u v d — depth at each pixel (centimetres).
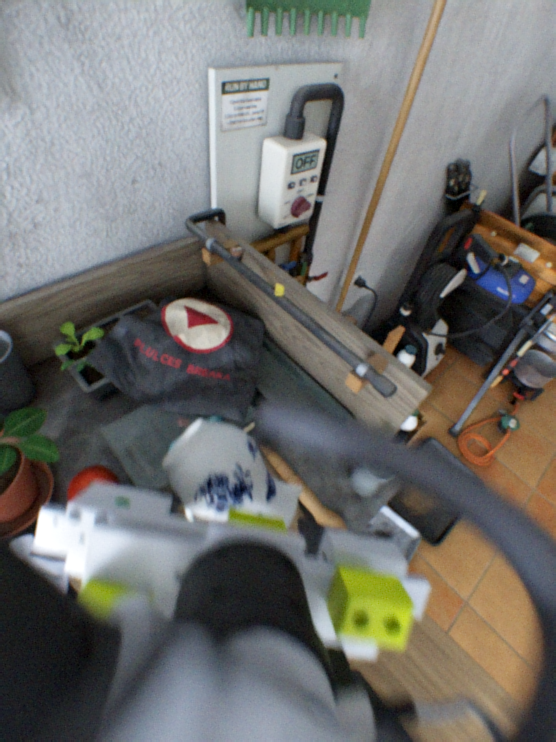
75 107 43.2
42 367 59.7
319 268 112.0
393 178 106.3
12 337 53.8
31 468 44.5
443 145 113.0
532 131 160.8
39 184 46.1
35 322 54.9
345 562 17.7
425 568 127.2
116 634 6.3
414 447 5.6
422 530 135.1
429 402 174.6
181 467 21.4
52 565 40.4
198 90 51.9
